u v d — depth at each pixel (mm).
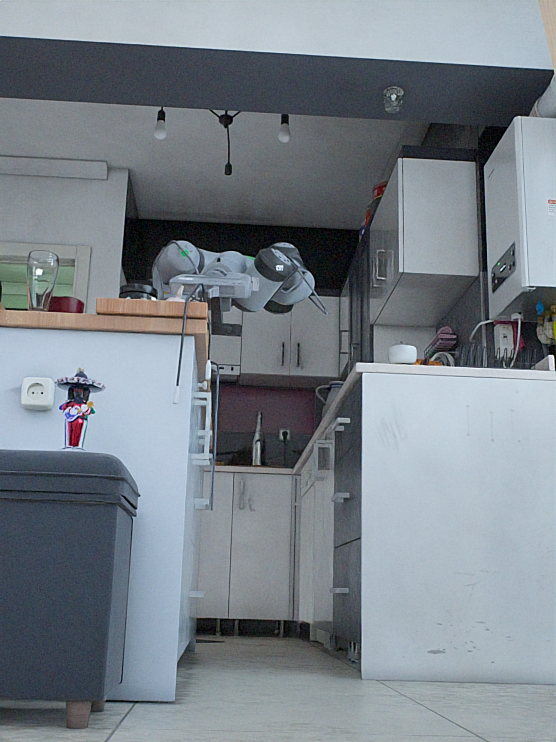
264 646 3773
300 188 5290
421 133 4624
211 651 3340
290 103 3396
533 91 3267
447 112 3425
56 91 3364
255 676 2373
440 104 3372
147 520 1825
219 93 3343
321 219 5716
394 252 3618
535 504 2526
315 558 3667
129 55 3123
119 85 3311
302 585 4149
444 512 2505
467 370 2615
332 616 3044
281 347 5282
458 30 3149
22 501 1449
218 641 3983
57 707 1632
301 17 3125
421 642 2411
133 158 4986
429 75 3188
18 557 1423
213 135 4709
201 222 5800
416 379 2599
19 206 5007
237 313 5320
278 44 3092
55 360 1900
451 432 2565
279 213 5645
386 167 5000
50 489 1446
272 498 4782
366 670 2384
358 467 2596
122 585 1578
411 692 2085
